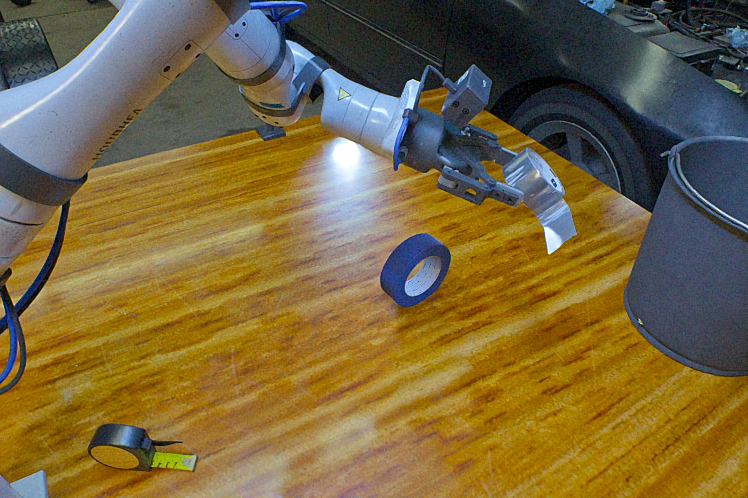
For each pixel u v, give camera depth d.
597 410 0.704
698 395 0.725
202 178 1.128
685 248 0.681
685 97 1.341
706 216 0.637
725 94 1.289
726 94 1.288
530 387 0.732
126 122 0.346
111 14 4.429
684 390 0.732
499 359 0.769
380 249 0.958
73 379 0.719
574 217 1.053
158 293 0.855
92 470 0.618
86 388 0.708
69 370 0.730
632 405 0.711
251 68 0.488
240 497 0.601
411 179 1.146
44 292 0.848
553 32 1.609
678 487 0.620
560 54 1.586
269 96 0.567
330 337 0.794
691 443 0.667
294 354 0.766
